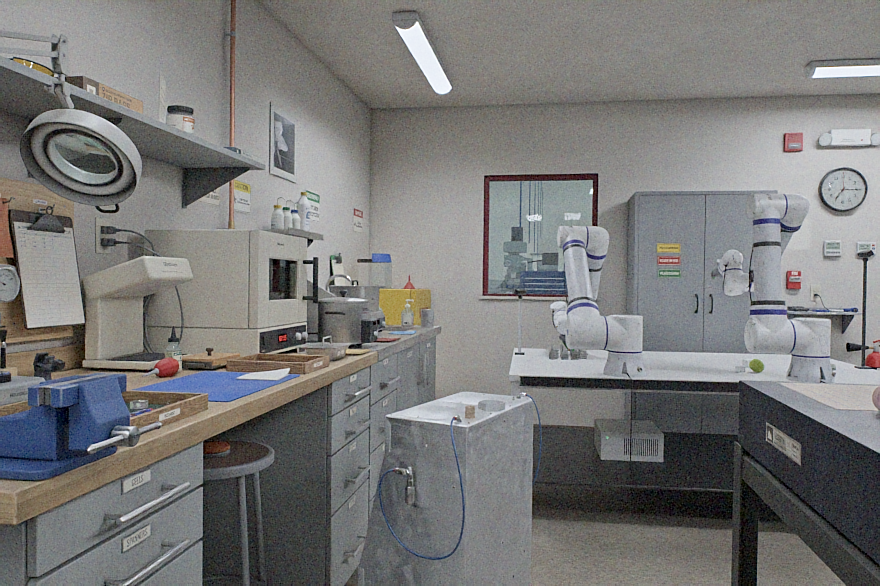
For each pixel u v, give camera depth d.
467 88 4.681
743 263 4.400
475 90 4.727
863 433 1.350
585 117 5.005
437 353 5.215
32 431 0.941
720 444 3.974
